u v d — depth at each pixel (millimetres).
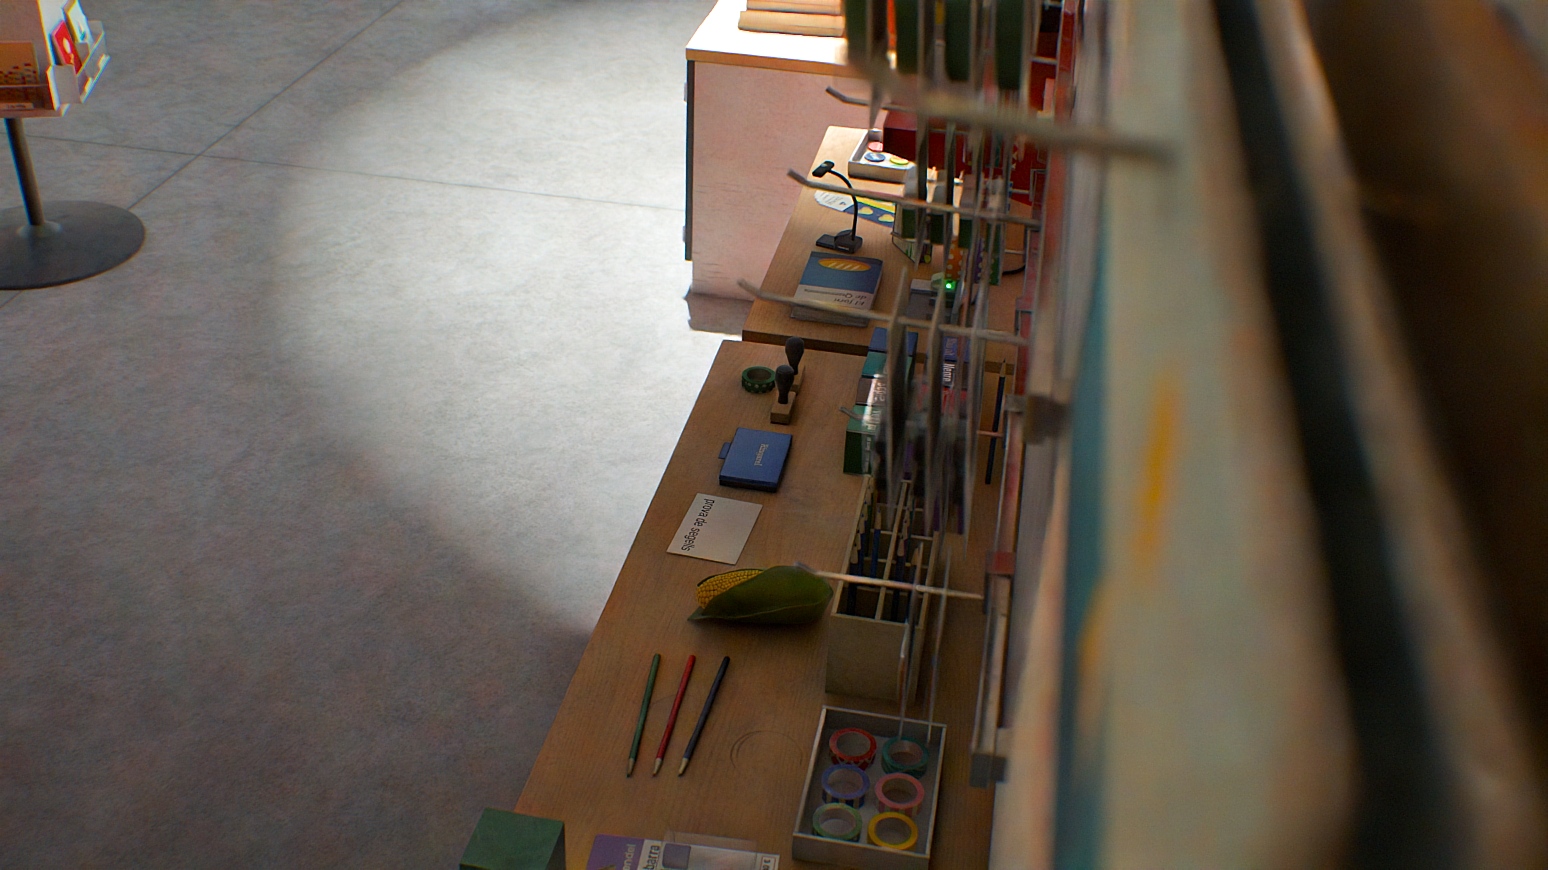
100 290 3564
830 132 2804
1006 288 2308
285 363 3321
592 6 5486
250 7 5331
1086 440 348
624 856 1353
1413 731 123
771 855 1361
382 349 3388
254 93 4648
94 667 2491
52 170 4119
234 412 3149
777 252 2379
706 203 3538
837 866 1355
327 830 2223
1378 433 148
